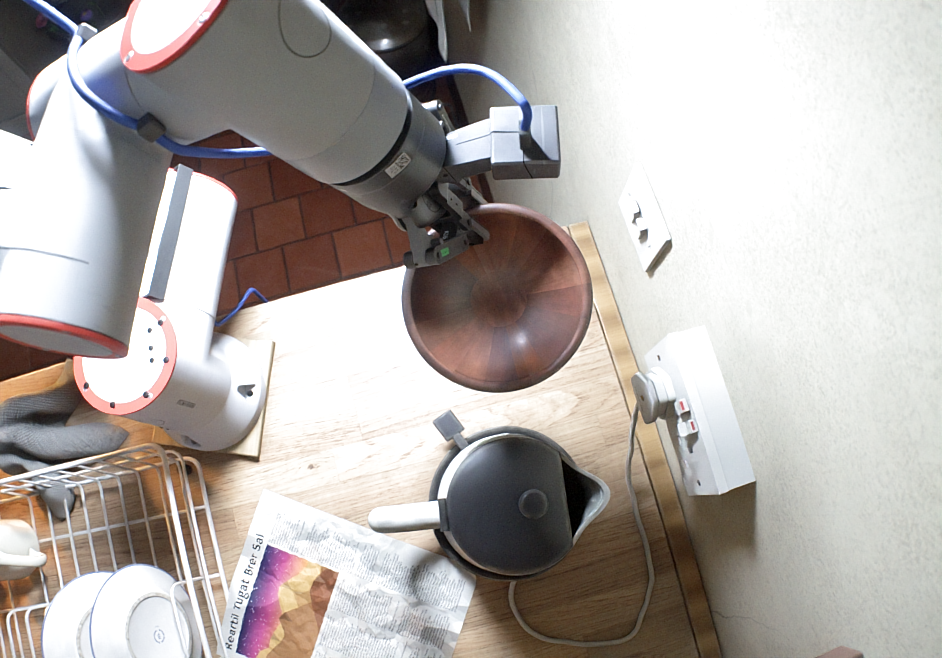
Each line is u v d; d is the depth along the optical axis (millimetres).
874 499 335
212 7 218
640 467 737
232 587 689
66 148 265
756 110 362
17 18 1617
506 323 552
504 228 522
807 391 392
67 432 702
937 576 282
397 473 737
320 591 702
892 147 255
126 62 240
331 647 685
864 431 335
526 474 518
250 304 1750
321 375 768
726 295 482
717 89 401
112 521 721
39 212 256
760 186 386
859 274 308
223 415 681
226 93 255
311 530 720
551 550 504
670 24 433
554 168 375
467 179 476
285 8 245
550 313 537
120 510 724
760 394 464
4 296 246
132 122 270
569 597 699
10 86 1670
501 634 689
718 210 455
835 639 406
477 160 380
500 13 957
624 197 636
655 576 704
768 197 380
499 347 544
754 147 379
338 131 306
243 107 267
